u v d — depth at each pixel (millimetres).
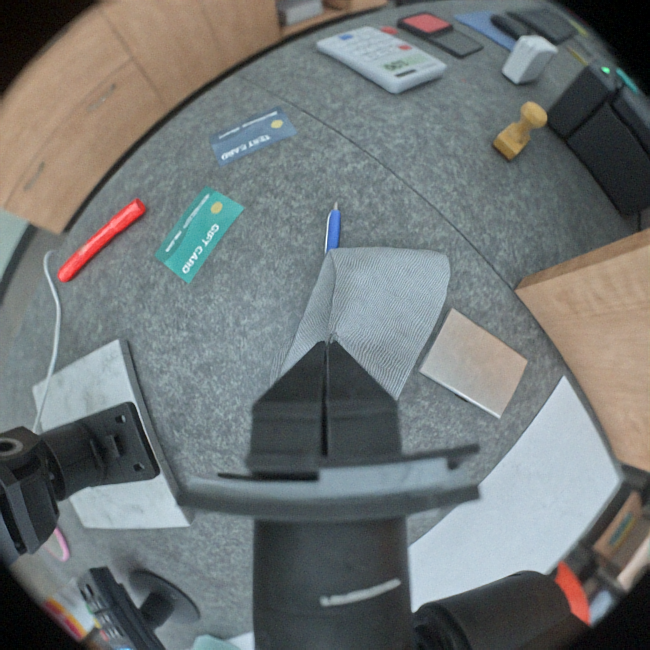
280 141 236
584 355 183
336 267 204
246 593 207
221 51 849
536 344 218
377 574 63
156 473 196
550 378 215
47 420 208
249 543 212
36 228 1029
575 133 203
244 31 809
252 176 234
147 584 201
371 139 234
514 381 210
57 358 228
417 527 210
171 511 200
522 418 214
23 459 98
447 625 57
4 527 56
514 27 218
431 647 52
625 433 171
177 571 209
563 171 229
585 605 273
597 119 158
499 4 266
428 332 215
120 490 202
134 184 238
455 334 214
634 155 144
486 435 214
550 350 217
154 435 216
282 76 243
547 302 190
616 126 141
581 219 225
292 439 88
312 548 67
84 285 232
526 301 215
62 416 208
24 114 371
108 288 230
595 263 121
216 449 219
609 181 206
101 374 209
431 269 212
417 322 216
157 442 216
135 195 237
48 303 232
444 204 228
